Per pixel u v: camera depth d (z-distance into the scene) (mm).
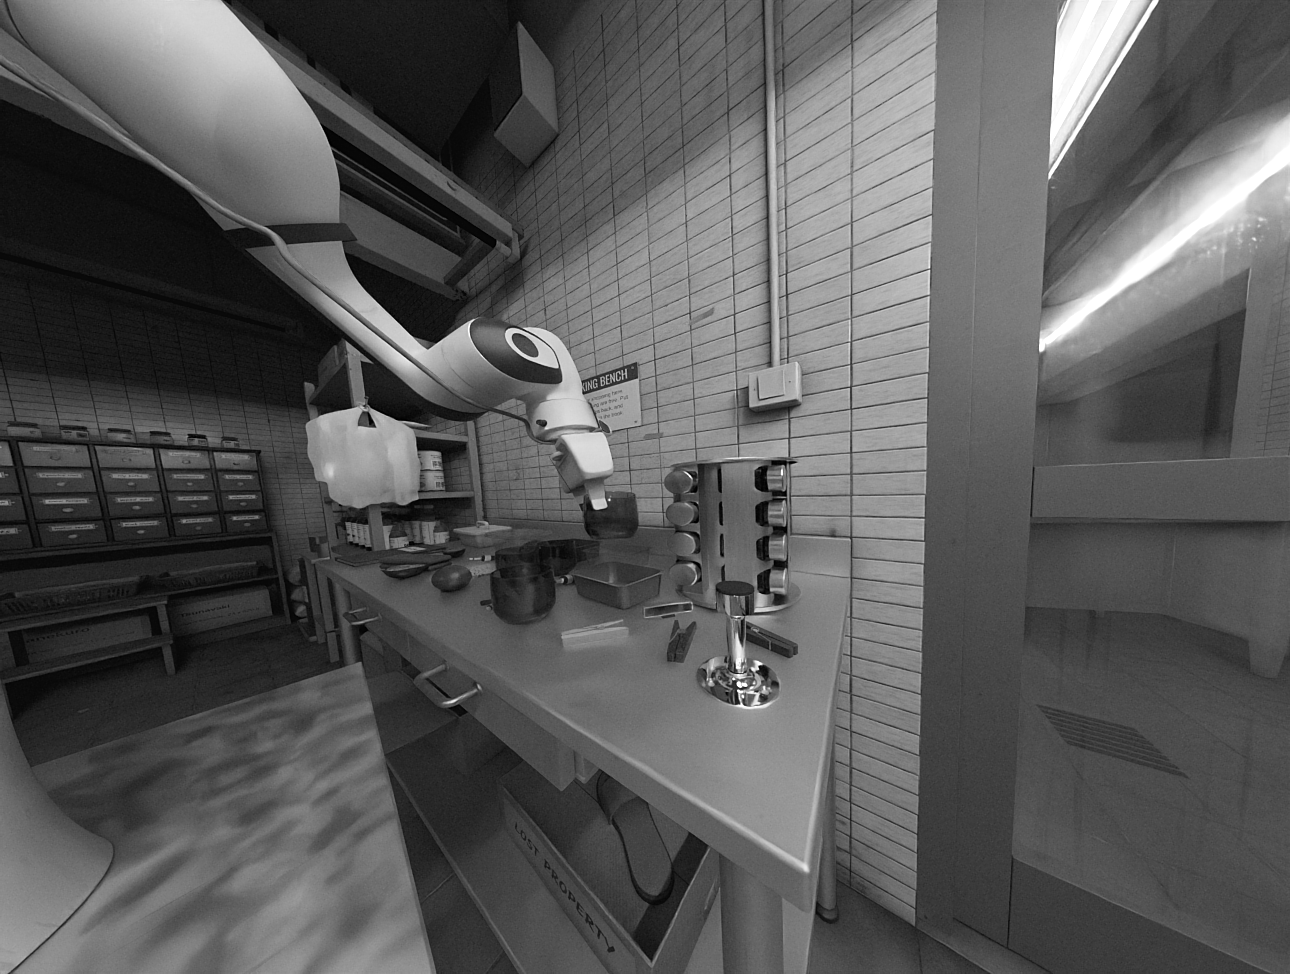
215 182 203
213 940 141
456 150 1140
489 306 1122
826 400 545
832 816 546
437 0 735
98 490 1526
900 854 552
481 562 740
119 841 184
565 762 284
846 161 494
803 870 131
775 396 551
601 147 765
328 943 139
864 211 488
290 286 271
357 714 286
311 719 281
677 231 673
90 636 1497
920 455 480
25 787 154
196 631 1732
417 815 771
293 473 2234
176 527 1698
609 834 563
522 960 418
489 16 762
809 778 170
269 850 177
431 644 365
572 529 934
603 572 533
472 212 797
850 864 603
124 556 1710
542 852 488
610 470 343
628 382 786
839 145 497
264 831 187
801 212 537
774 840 141
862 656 554
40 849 151
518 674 277
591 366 862
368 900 153
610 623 357
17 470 1380
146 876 166
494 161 1017
